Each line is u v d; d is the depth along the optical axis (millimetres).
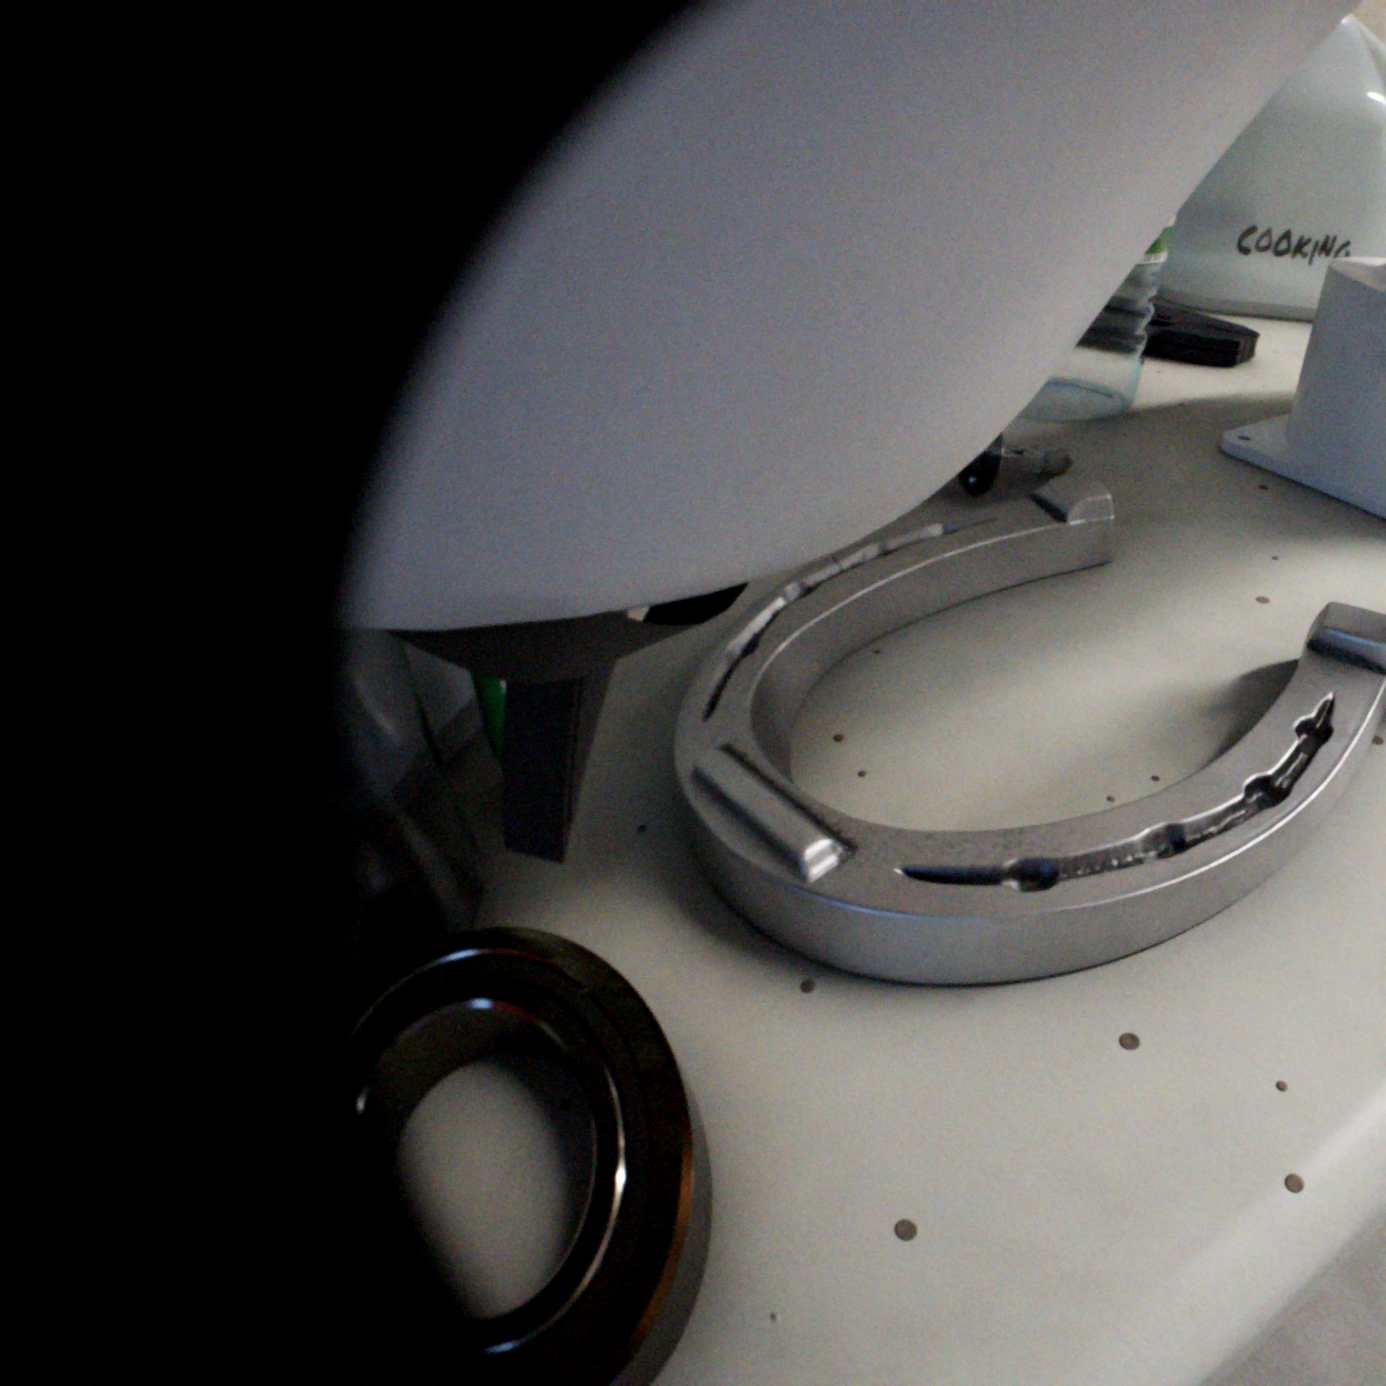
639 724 156
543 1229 79
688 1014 116
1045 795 174
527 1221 79
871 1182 108
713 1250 91
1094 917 141
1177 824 158
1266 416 373
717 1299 86
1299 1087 140
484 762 133
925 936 130
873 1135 113
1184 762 192
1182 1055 139
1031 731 187
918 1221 106
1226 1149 129
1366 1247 858
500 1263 72
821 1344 87
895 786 165
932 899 131
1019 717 190
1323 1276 133
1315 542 286
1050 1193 116
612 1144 84
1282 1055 144
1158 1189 121
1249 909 166
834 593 184
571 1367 59
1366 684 204
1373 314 280
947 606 213
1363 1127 138
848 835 135
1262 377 420
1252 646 231
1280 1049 145
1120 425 331
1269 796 173
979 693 192
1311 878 176
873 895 128
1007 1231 109
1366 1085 143
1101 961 147
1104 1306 105
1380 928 170
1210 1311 111
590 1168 90
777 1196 101
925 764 172
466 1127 83
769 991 124
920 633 203
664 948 122
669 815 142
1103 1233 113
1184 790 164
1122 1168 122
